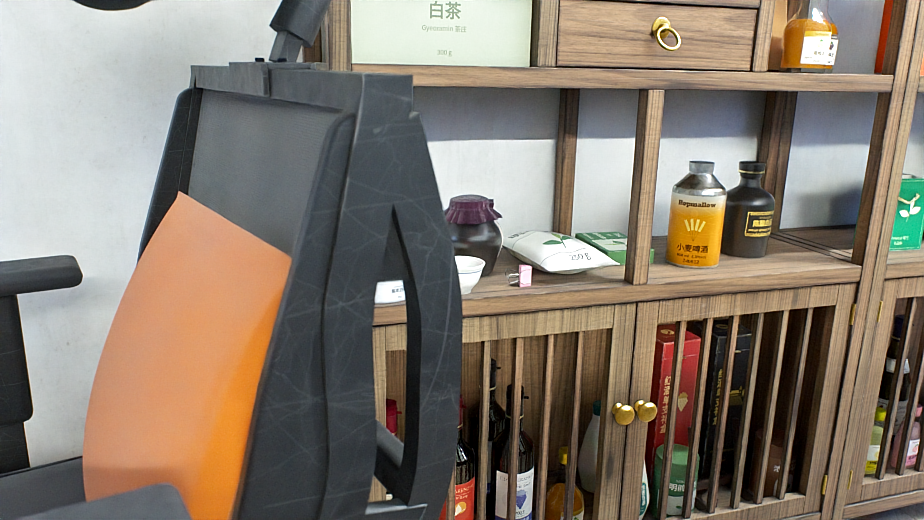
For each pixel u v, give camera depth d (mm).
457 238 1137
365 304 495
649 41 1053
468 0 971
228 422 491
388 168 481
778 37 1369
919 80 1227
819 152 1586
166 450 509
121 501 399
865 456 1424
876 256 1296
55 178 1128
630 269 1149
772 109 1477
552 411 1504
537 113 1355
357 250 483
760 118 1515
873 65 1573
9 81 1077
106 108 1126
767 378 1553
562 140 1349
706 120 1474
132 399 559
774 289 1247
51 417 1215
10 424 865
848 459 1405
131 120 1142
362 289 491
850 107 1582
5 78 1074
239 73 659
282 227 585
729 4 1077
